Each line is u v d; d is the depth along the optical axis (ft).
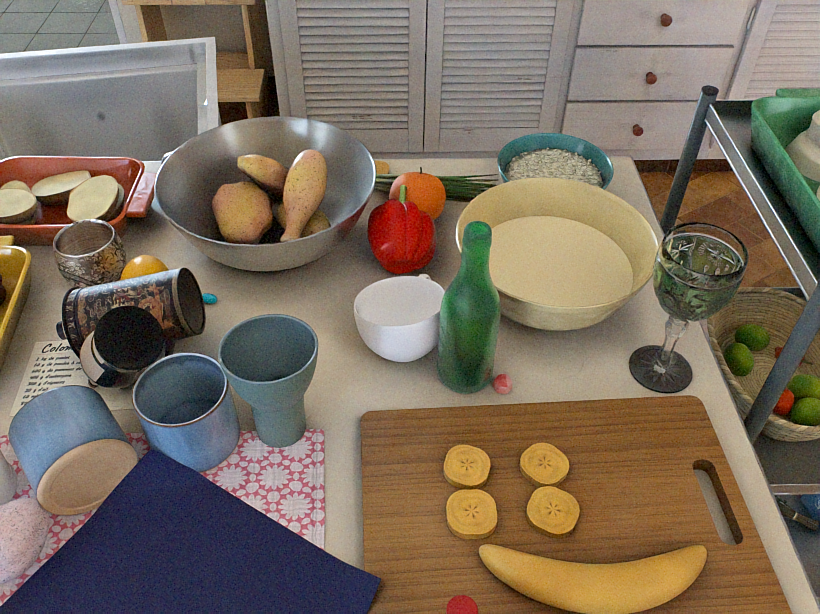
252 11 7.894
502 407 2.577
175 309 2.572
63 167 3.459
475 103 7.326
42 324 2.908
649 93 7.307
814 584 4.282
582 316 2.622
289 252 2.826
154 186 2.993
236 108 8.883
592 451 2.456
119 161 3.446
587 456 2.442
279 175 3.131
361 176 3.220
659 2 6.673
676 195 3.675
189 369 2.495
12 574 2.107
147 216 3.381
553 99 7.310
